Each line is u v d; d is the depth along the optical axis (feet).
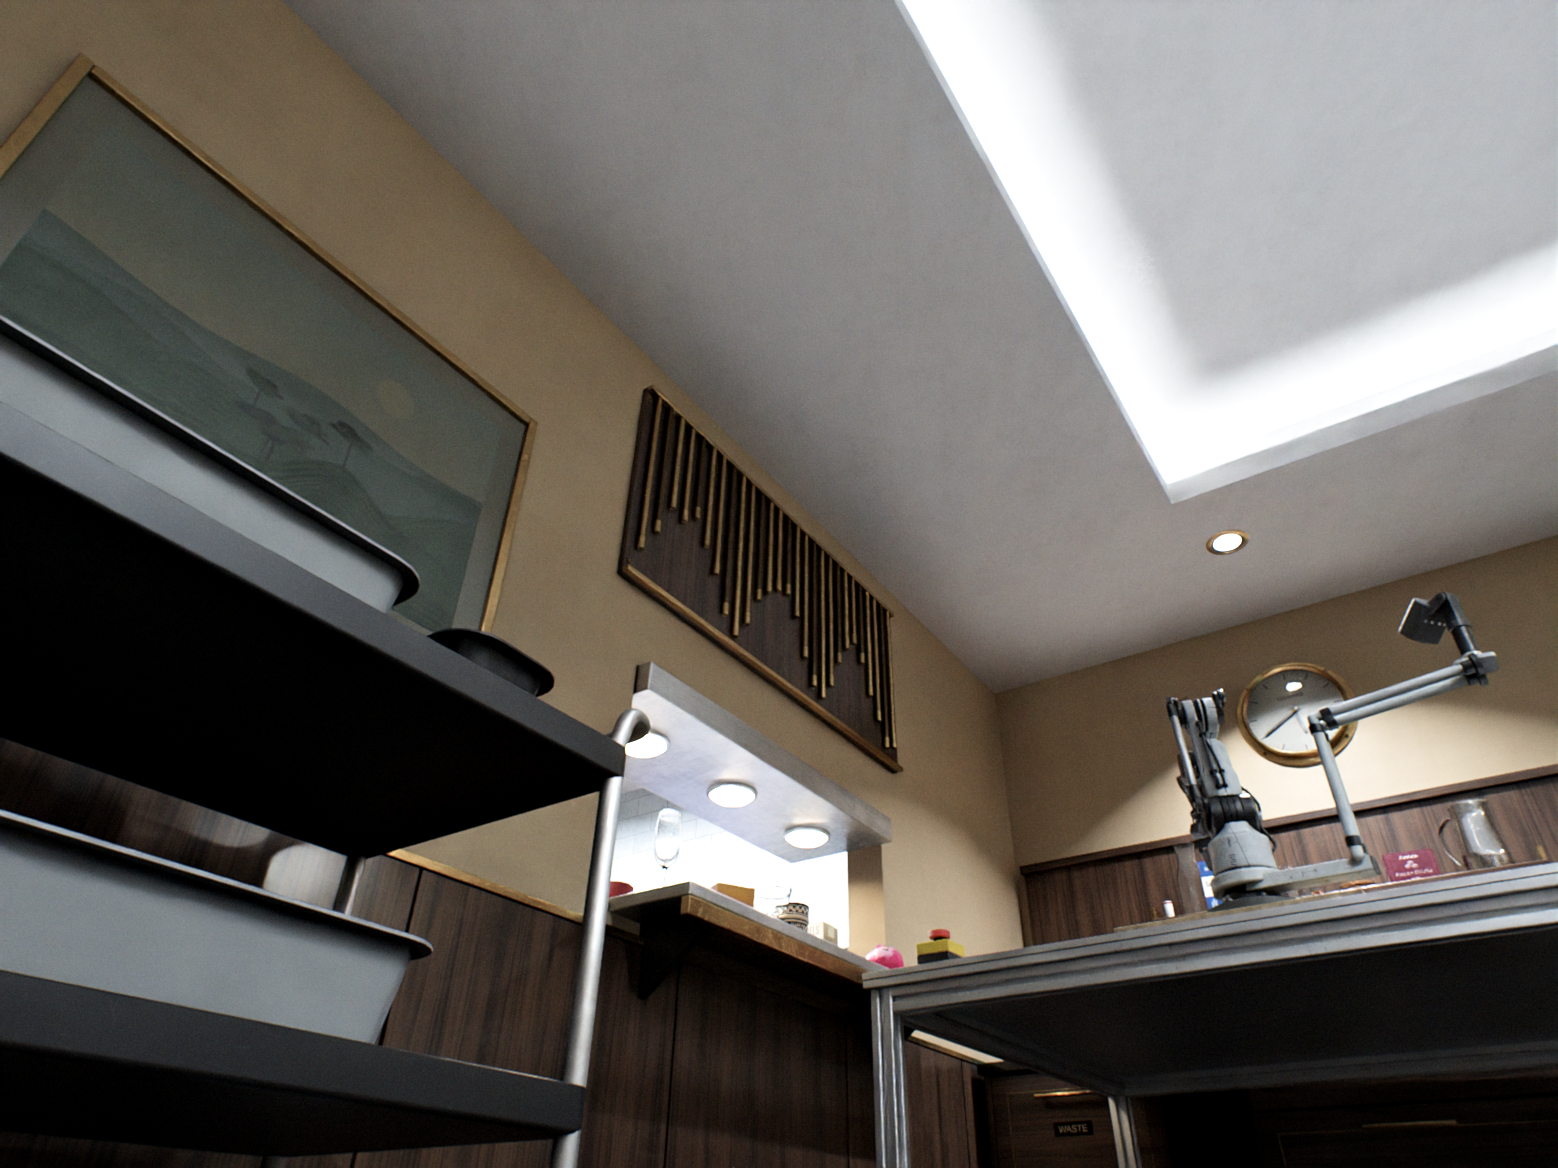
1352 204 8.277
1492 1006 6.077
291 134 6.023
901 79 6.681
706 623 7.949
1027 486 10.098
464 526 6.138
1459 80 7.413
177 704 3.208
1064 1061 7.556
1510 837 9.439
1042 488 10.120
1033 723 13.120
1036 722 13.102
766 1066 6.931
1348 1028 6.662
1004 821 12.461
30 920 2.242
